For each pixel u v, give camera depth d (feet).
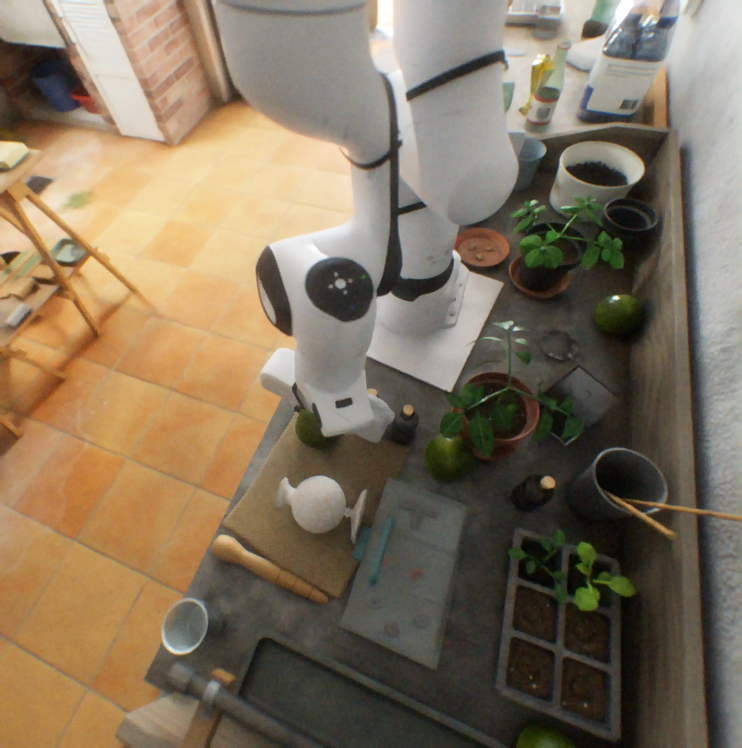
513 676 1.551
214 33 8.749
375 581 1.697
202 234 7.421
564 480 2.054
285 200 7.746
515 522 1.972
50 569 4.667
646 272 2.491
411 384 2.396
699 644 1.362
